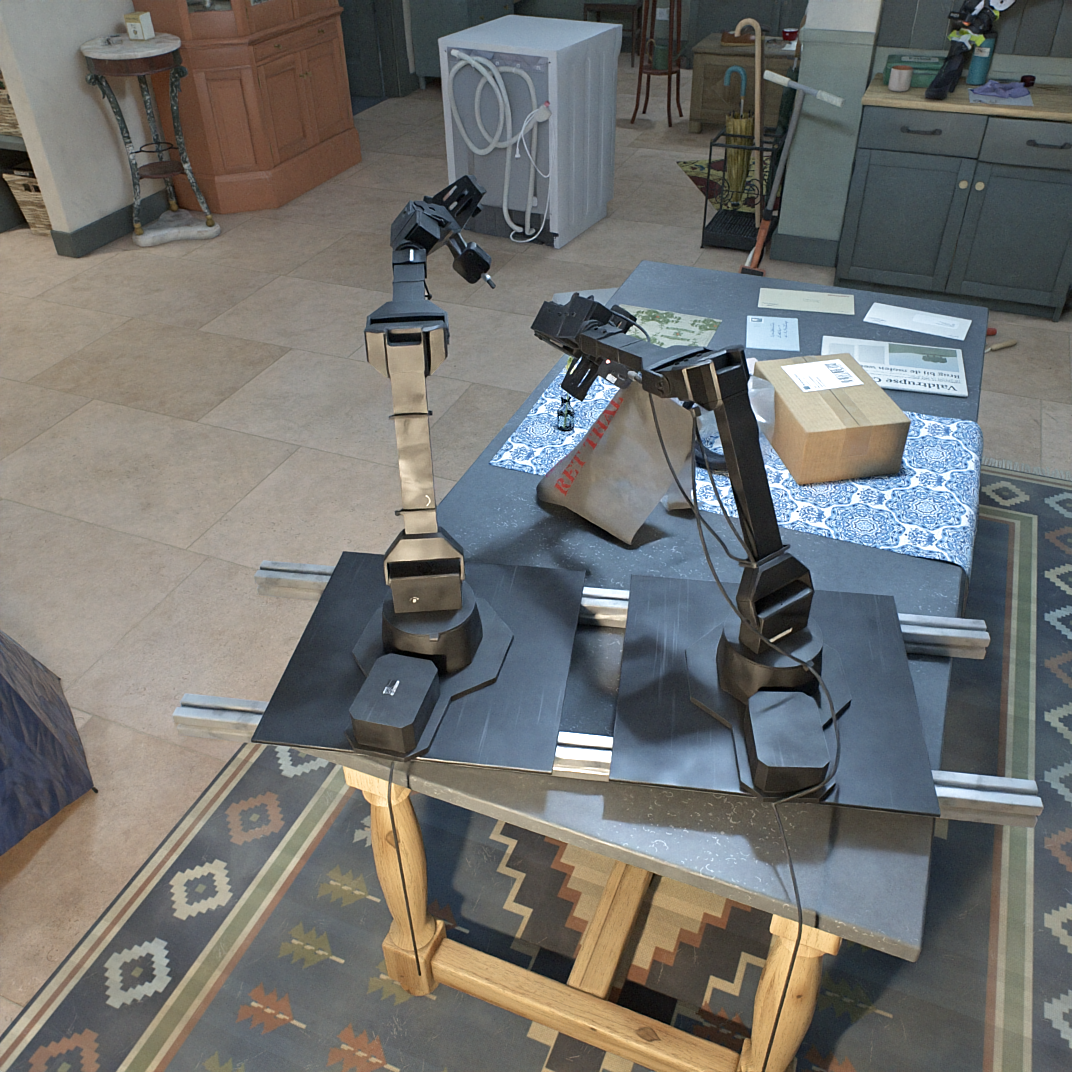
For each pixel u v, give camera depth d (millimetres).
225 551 2845
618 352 1254
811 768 1098
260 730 1224
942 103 3631
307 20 5065
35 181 4691
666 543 1586
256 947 1862
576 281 4353
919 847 1127
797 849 1127
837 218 4314
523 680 1285
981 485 3036
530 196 4547
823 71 4003
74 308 4215
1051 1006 1747
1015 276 3892
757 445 1152
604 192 4918
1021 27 3745
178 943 1871
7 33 4098
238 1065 1690
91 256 4689
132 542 2887
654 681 1279
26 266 4603
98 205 4734
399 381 1158
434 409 3476
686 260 4524
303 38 5100
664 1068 1586
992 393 3499
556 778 1214
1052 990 1770
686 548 1575
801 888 1088
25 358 3847
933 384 1971
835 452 1677
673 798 1187
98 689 2414
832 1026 1725
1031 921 1877
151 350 3884
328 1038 1724
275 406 3513
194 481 3138
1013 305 3999
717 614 1380
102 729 2311
